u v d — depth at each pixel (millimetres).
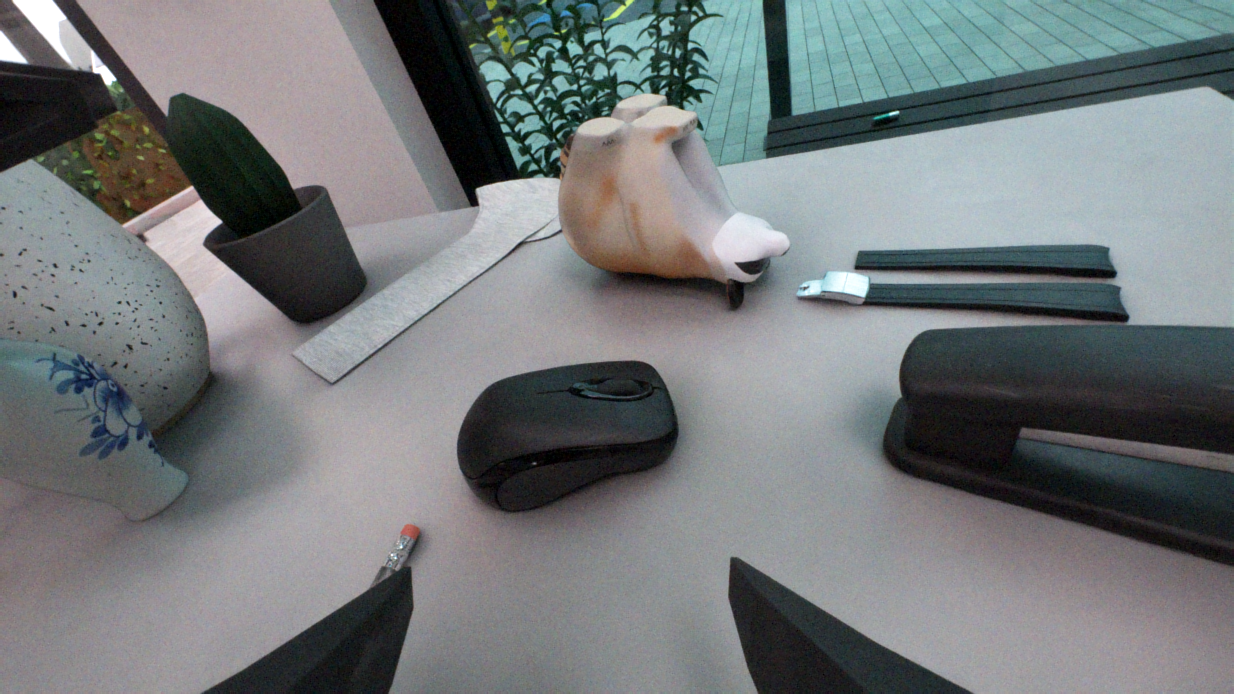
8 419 219
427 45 571
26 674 220
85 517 292
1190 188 255
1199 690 124
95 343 284
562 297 333
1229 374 122
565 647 170
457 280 386
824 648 82
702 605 169
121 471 257
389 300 391
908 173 335
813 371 231
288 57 548
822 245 301
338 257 391
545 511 213
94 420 241
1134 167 279
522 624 180
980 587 152
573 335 299
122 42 580
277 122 605
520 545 204
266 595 218
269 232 347
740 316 273
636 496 206
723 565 177
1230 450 122
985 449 163
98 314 285
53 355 236
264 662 78
